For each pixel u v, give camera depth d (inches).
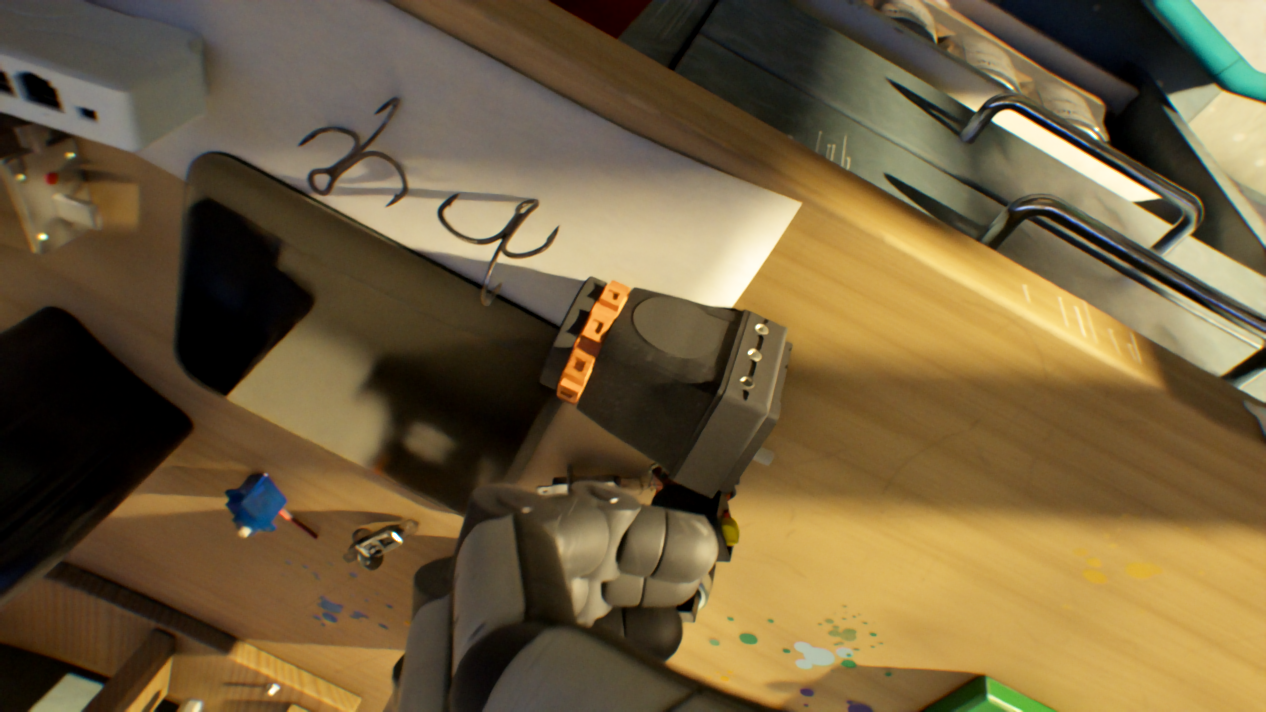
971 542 14.02
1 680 26.41
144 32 11.25
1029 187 18.56
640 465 14.84
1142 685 15.16
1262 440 11.62
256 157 12.64
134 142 10.52
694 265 11.93
